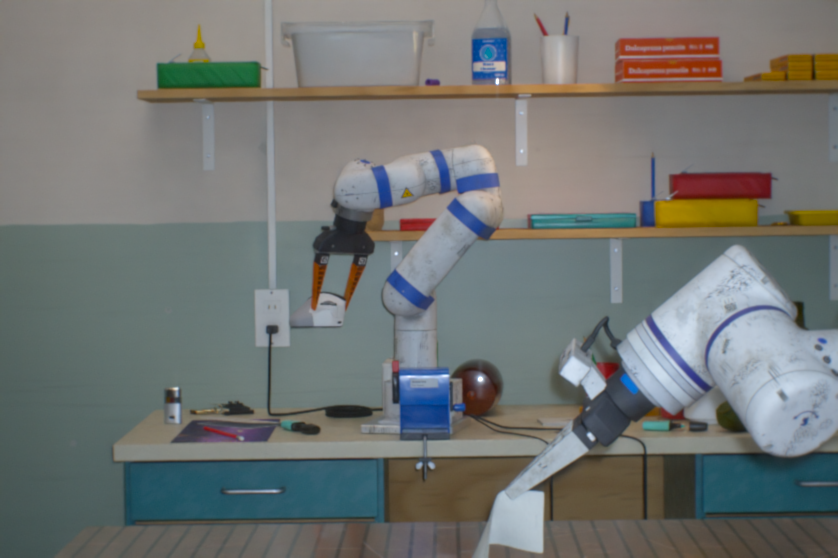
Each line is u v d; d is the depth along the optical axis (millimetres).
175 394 3975
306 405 4266
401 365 3811
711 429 3774
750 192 4149
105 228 4249
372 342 4259
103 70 4234
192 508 3711
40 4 4228
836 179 4242
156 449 3667
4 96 4236
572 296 4254
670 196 4099
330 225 3854
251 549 2466
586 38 4229
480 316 4256
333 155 4241
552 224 4064
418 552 2431
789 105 4235
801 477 3707
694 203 4063
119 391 4265
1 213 4248
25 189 4245
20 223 4249
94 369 4263
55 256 4252
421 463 3661
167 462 3710
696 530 2558
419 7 4227
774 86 4034
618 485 4240
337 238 3856
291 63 4232
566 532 2556
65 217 4248
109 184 4245
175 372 4263
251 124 4238
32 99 4237
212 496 3710
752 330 1999
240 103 4236
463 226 3668
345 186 3768
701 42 4057
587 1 4226
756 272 2048
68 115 4238
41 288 4255
